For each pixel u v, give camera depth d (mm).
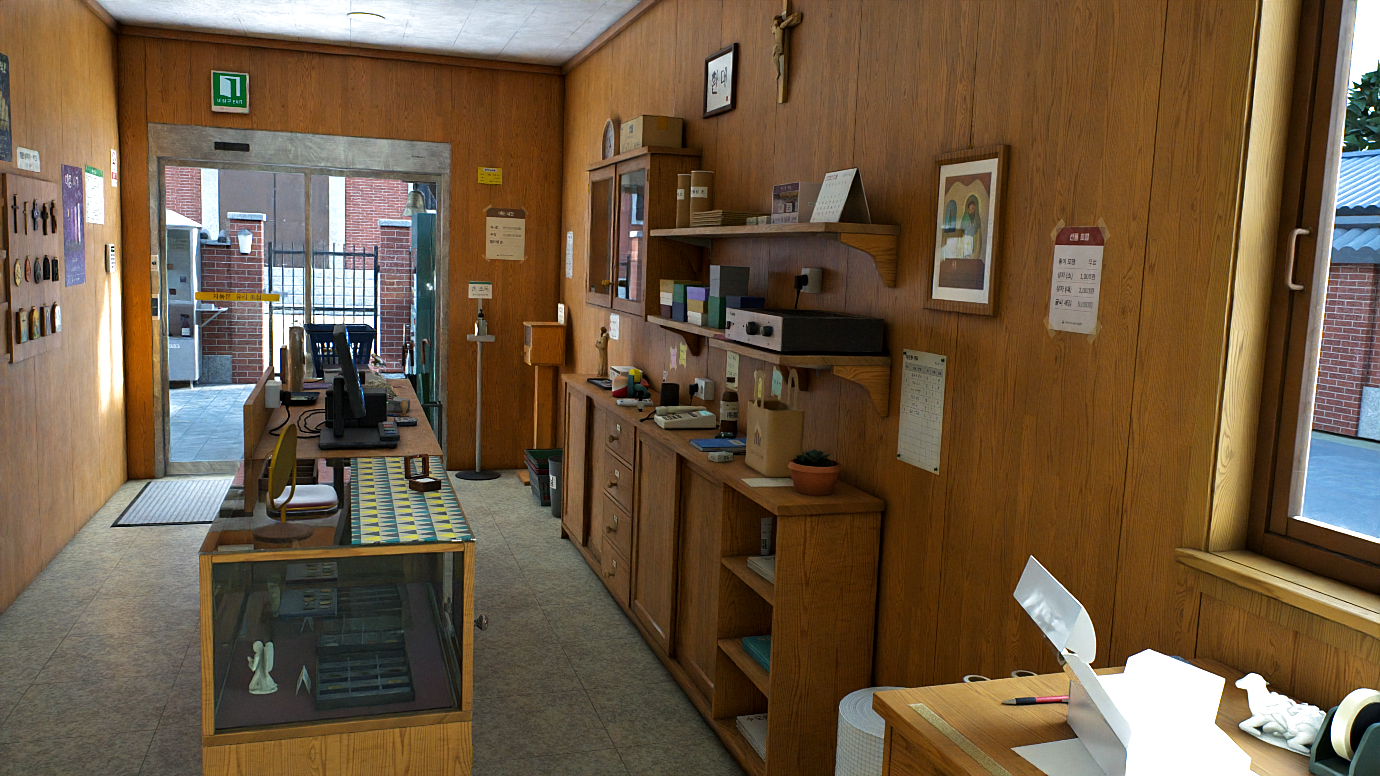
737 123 3944
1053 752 1392
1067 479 2136
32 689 3488
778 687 2818
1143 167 1933
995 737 1430
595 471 4983
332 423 3369
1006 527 2334
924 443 2663
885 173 2859
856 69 3023
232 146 6477
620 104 5634
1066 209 2140
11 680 3551
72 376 5225
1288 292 1729
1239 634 1724
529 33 5994
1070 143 2128
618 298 4796
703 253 4320
